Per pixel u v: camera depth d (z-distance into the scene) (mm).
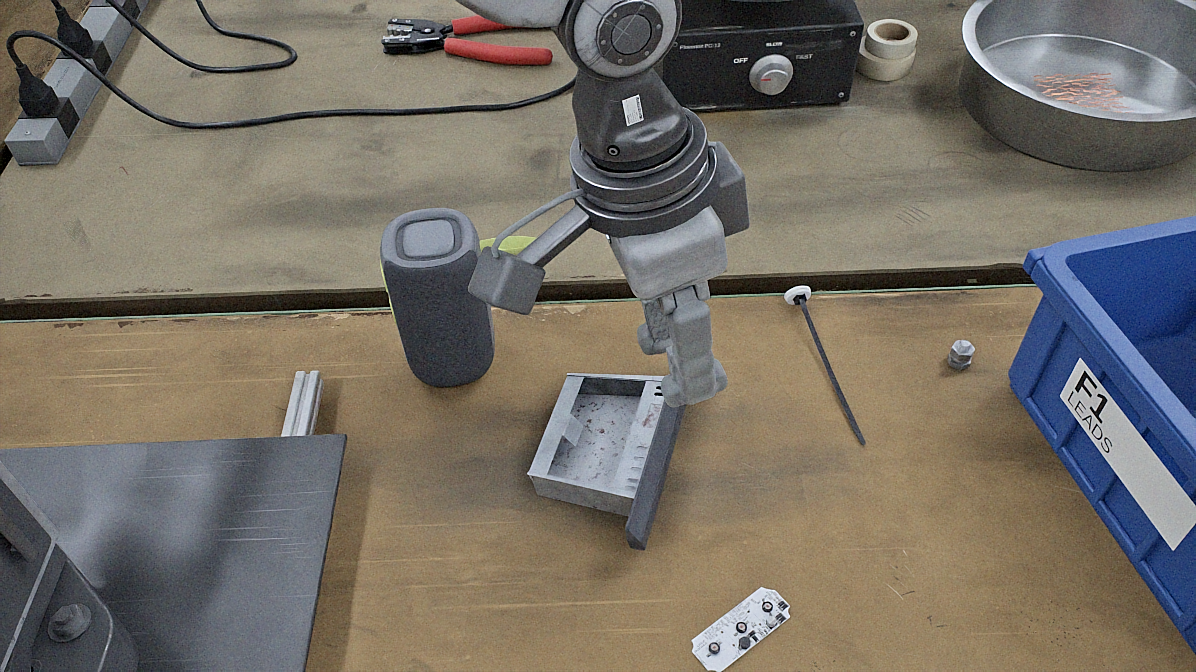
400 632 697
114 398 851
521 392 843
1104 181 1011
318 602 715
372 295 943
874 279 944
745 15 1050
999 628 688
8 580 578
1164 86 1116
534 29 1248
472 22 1229
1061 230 964
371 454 803
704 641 684
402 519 760
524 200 1019
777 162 1050
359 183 1045
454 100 1146
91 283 950
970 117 1095
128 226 1006
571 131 1098
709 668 671
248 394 850
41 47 1245
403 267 735
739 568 724
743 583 716
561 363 865
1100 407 695
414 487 780
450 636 694
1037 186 1011
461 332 785
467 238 753
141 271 960
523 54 1177
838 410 821
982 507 754
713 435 807
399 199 1024
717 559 729
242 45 1239
